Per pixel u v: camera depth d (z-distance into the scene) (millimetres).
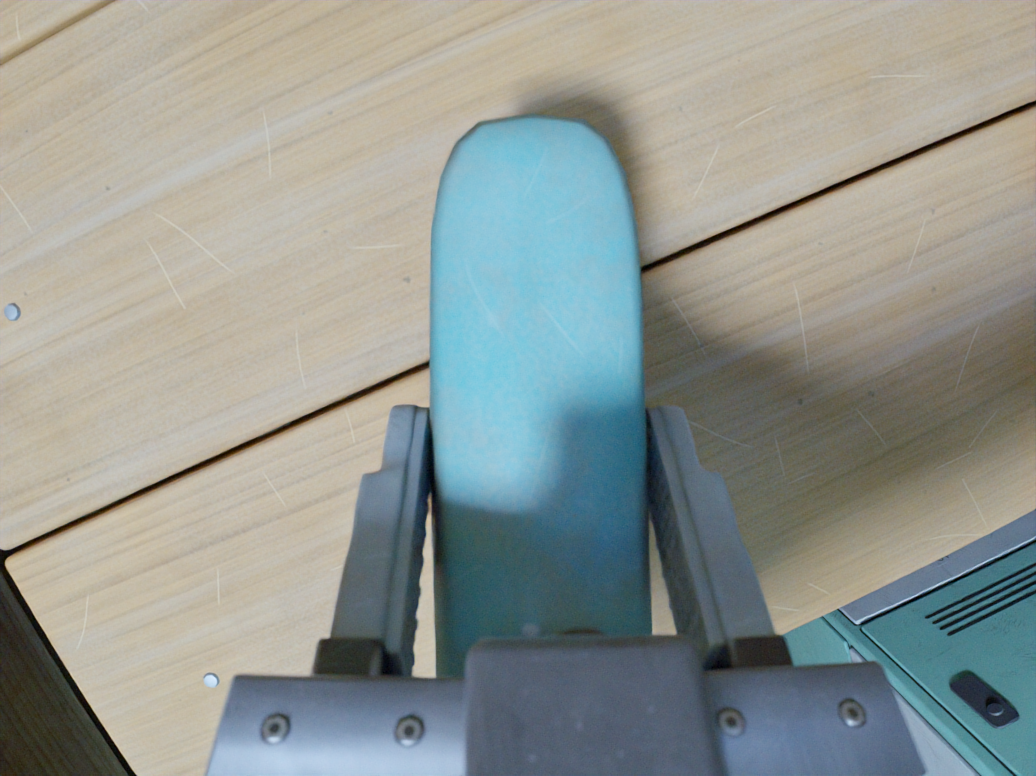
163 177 237
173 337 246
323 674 108
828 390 261
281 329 248
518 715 75
